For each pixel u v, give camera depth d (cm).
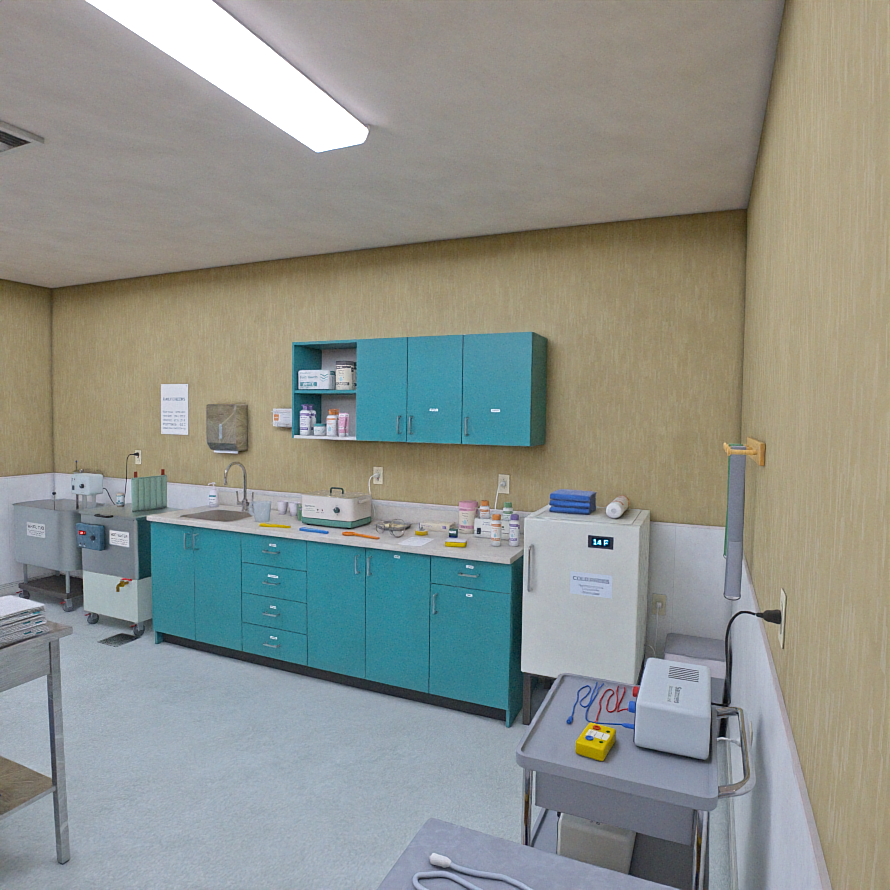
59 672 201.6
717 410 314.9
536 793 142.5
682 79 188.3
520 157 250.6
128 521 413.6
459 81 192.8
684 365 320.6
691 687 150.0
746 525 247.9
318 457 418.0
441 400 342.8
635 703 143.5
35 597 499.2
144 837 218.9
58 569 460.4
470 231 355.1
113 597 424.4
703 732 136.7
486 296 363.9
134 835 219.7
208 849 214.0
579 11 157.0
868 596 63.5
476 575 304.0
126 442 495.6
